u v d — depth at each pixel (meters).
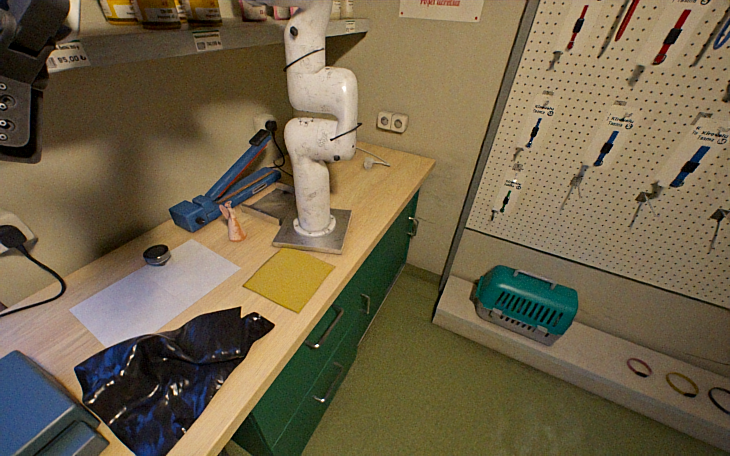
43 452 0.408
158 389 0.522
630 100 0.920
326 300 0.696
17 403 0.424
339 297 0.857
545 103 0.961
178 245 0.822
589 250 1.228
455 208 1.449
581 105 0.983
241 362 0.568
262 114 1.139
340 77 0.609
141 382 0.506
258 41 0.722
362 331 1.348
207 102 0.935
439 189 1.434
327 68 0.620
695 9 0.693
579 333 1.413
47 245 0.695
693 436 1.206
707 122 0.783
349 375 1.353
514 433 1.195
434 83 1.186
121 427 0.472
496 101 1.119
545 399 1.303
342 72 0.614
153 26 0.552
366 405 1.256
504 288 1.297
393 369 1.382
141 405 0.502
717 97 0.833
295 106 0.658
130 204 0.829
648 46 0.760
